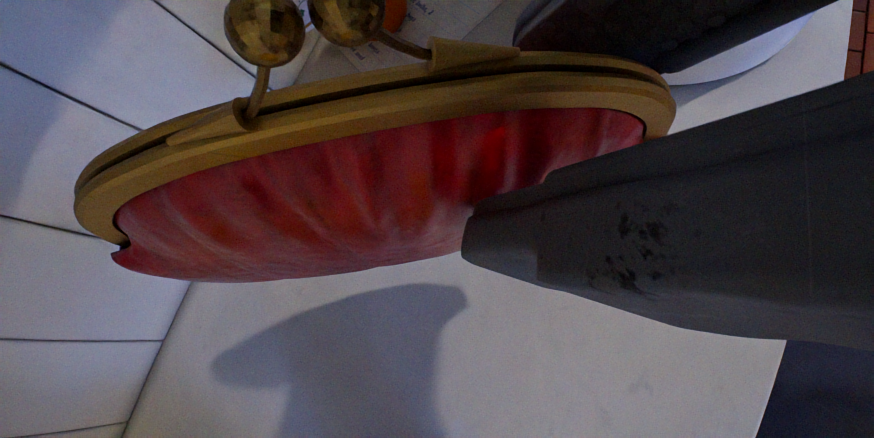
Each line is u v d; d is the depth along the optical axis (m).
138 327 0.304
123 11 0.230
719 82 0.223
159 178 0.051
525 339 0.219
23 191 0.210
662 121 0.071
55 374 0.251
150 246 0.072
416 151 0.054
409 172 0.057
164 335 0.329
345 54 0.357
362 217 0.065
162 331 0.326
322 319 0.275
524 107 0.053
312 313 0.280
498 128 0.054
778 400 0.590
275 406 0.266
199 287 0.334
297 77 0.376
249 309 0.304
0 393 0.218
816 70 0.203
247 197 0.055
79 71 0.219
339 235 0.070
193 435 0.285
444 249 0.096
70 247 0.243
